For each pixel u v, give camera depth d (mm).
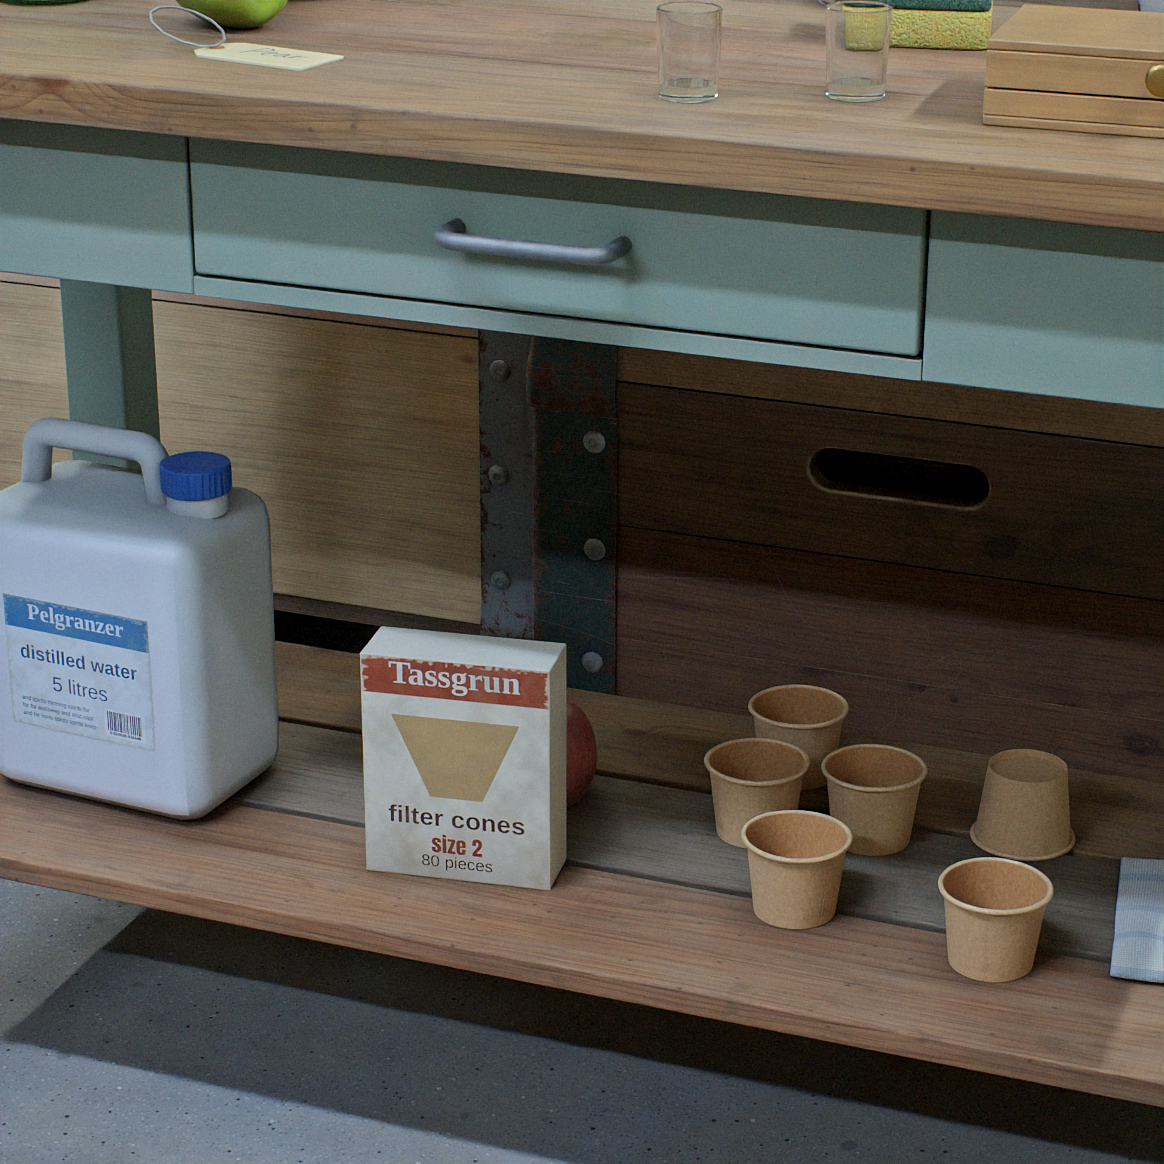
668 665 2290
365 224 1563
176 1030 2105
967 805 1986
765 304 1497
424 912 1826
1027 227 1433
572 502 2261
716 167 1433
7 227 1648
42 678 1932
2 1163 1936
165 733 1904
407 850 1868
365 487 2482
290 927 1827
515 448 2411
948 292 1461
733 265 1495
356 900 1840
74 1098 2015
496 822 1845
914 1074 2061
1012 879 1786
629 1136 1978
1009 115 1457
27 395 2572
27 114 1564
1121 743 2175
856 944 1794
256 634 1950
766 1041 2102
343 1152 1954
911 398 2131
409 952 1801
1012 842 1907
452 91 1527
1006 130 1453
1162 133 1437
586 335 1542
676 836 1934
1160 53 1423
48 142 1617
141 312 2228
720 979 1750
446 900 1842
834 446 2167
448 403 2422
